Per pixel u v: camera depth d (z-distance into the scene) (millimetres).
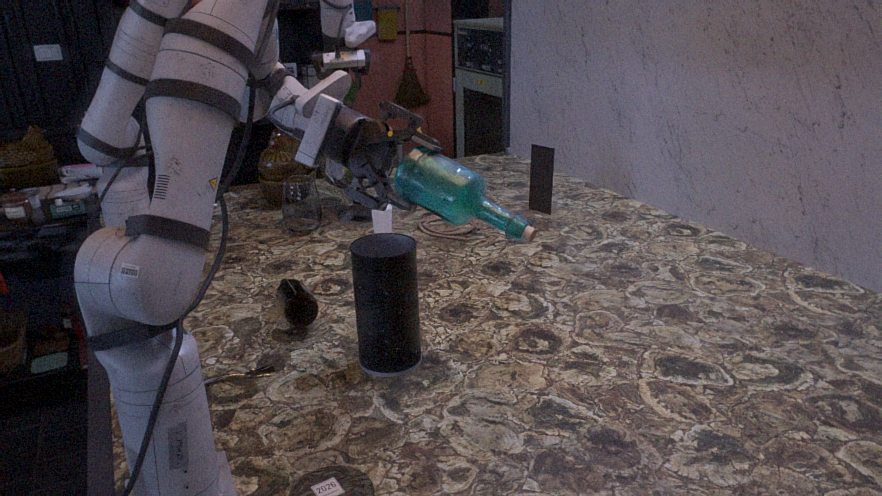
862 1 1197
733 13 1439
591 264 1429
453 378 1038
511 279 1371
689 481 815
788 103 1361
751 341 1115
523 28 2151
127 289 647
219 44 689
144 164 1383
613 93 1823
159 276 659
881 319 1172
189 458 750
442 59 4371
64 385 2606
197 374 744
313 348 1137
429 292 1326
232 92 707
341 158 909
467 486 818
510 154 2333
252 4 714
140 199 1377
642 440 888
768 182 1436
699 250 1482
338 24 1468
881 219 1236
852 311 1202
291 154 1815
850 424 908
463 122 3007
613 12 1767
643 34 1684
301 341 1160
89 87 3504
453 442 896
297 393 1014
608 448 875
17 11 3271
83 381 2628
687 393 984
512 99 2285
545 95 2108
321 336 1174
